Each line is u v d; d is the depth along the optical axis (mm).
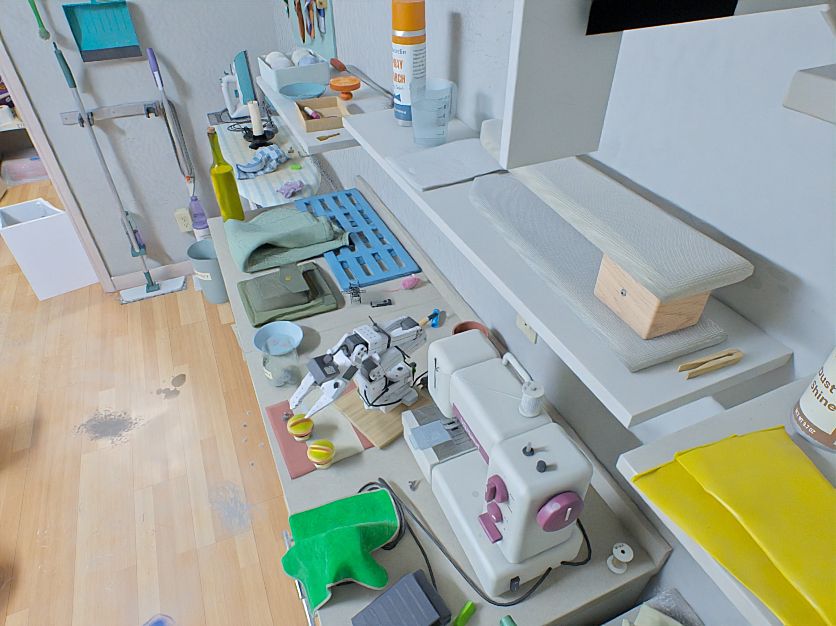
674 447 483
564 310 636
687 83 609
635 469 466
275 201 1936
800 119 508
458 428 1002
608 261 581
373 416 1113
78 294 3027
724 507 430
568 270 661
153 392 2442
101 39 2331
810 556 390
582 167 678
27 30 2241
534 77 257
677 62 614
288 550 915
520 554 777
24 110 2388
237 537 1901
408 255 1580
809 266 537
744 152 569
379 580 819
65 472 2120
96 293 3032
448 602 842
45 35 2235
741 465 449
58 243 2885
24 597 1753
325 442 1031
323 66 1486
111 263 2957
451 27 1060
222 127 2506
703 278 498
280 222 1727
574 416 1024
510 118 266
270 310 1375
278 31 2562
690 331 570
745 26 533
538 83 260
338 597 850
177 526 1936
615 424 909
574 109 277
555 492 697
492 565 804
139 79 2502
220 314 2869
